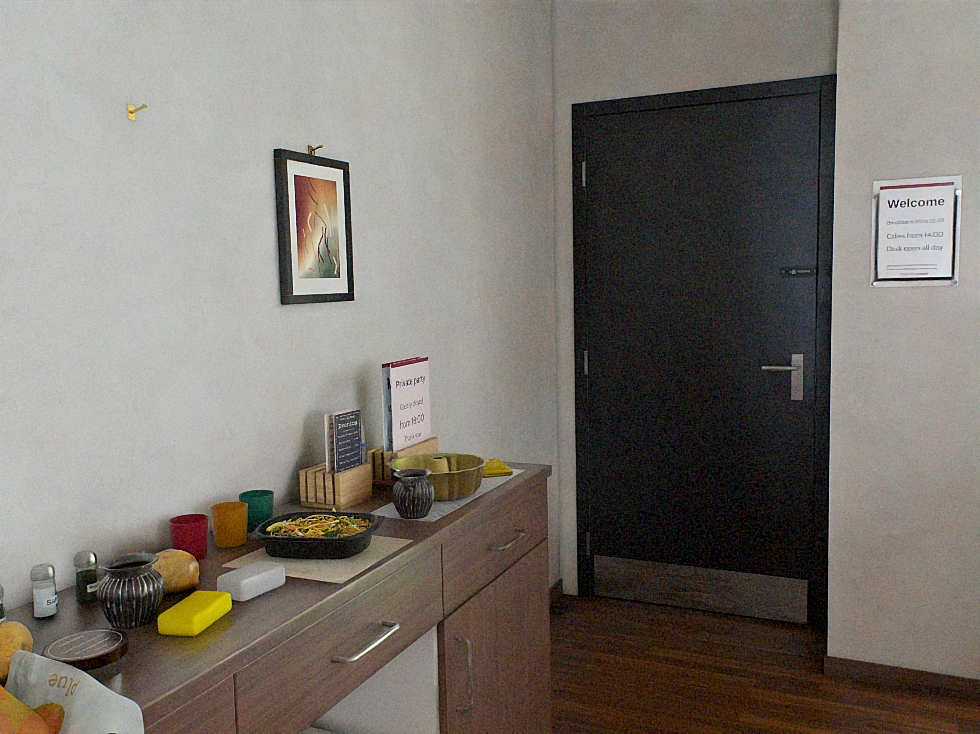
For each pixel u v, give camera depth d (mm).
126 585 1296
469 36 2921
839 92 2856
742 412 3464
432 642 1829
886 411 2892
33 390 1446
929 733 2667
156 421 1690
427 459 2185
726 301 3447
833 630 3031
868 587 2970
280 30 2013
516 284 3341
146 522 1673
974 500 2813
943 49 2726
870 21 2801
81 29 1521
